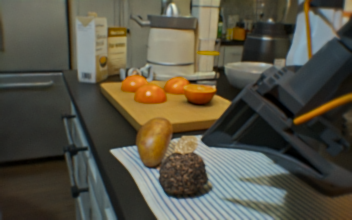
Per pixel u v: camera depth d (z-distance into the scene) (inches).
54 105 90.61
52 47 86.27
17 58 83.77
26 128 89.42
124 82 31.55
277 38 47.42
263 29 48.20
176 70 40.46
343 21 32.02
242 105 11.87
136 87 31.04
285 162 18.39
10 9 80.16
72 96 32.78
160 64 40.35
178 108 26.56
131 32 99.41
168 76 40.35
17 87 85.67
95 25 36.79
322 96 10.40
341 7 16.02
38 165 94.56
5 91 84.82
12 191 80.64
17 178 86.86
